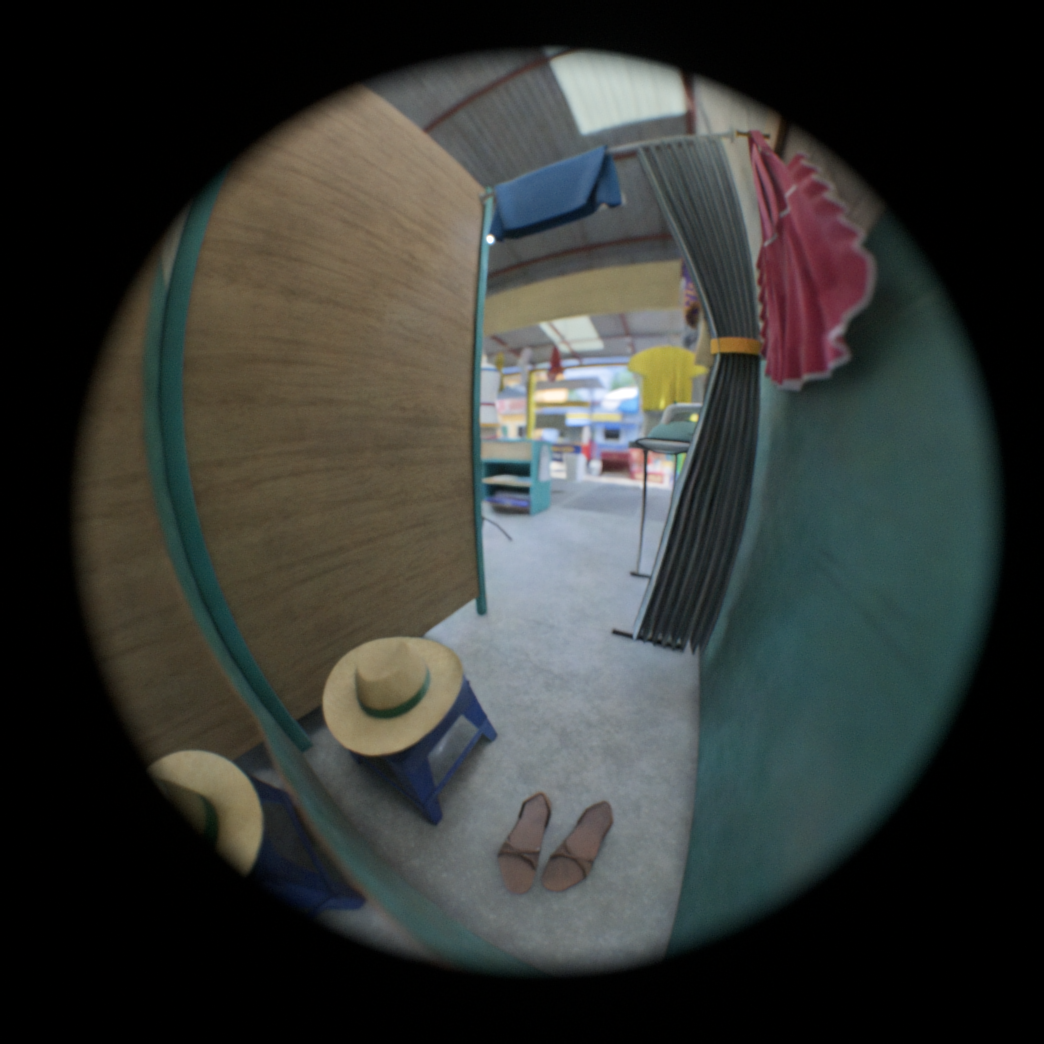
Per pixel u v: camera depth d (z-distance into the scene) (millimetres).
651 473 6044
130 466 77
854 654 165
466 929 140
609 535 2399
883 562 155
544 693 790
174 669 76
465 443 972
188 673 94
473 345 900
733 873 135
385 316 564
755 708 346
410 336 656
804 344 257
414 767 348
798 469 385
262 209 193
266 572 415
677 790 424
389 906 97
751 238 428
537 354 5188
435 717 410
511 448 2930
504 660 941
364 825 308
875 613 151
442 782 397
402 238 508
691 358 1480
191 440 252
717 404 599
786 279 260
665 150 358
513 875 258
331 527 560
